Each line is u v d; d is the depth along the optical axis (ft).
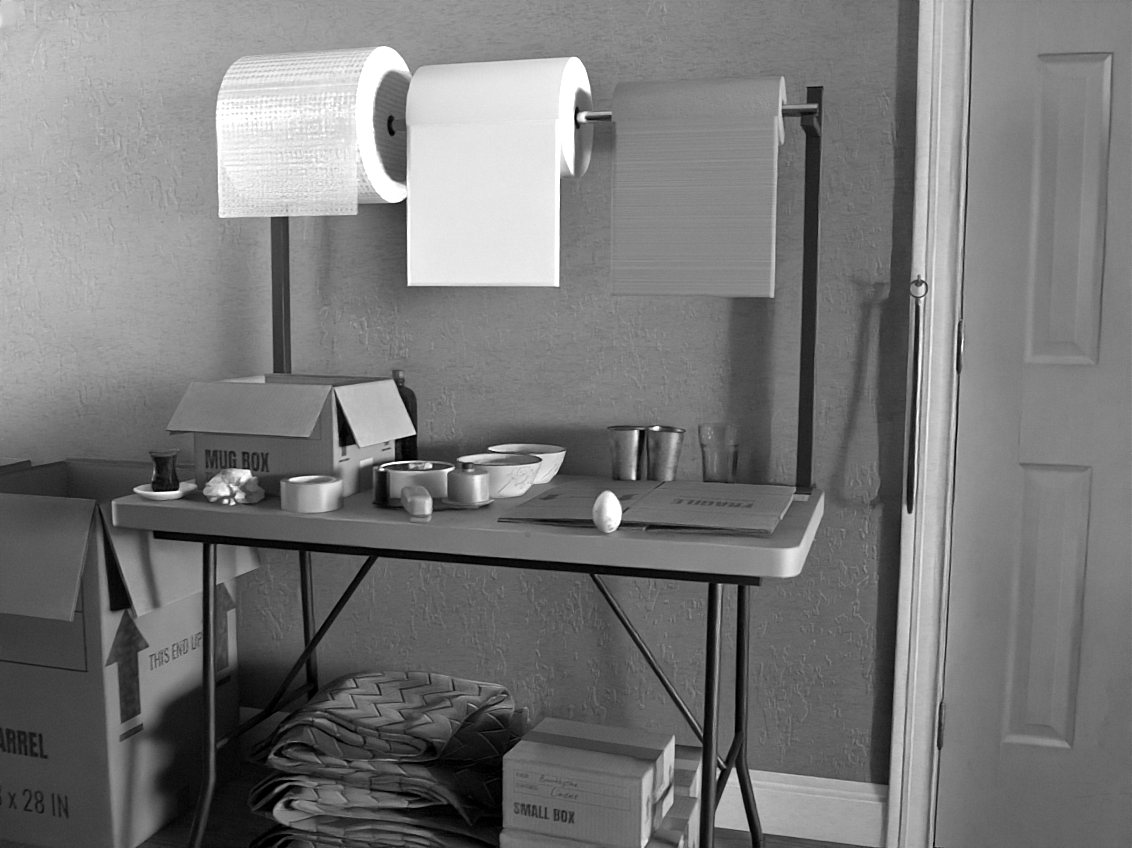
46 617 6.797
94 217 8.767
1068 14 6.700
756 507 6.287
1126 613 6.973
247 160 7.151
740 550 5.566
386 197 7.281
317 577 8.548
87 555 6.992
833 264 7.245
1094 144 6.761
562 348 7.813
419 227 6.948
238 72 7.161
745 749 7.303
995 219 6.945
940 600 7.252
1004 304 6.984
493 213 6.806
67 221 8.842
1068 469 6.996
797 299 7.333
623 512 6.168
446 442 8.131
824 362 7.328
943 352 7.081
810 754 7.631
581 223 7.681
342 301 8.242
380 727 6.853
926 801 7.415
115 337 8.829
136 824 7.408
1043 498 7.047
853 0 7.034
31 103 8.824
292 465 6.765
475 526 5.995
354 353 8.260
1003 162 6.896
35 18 8.732
